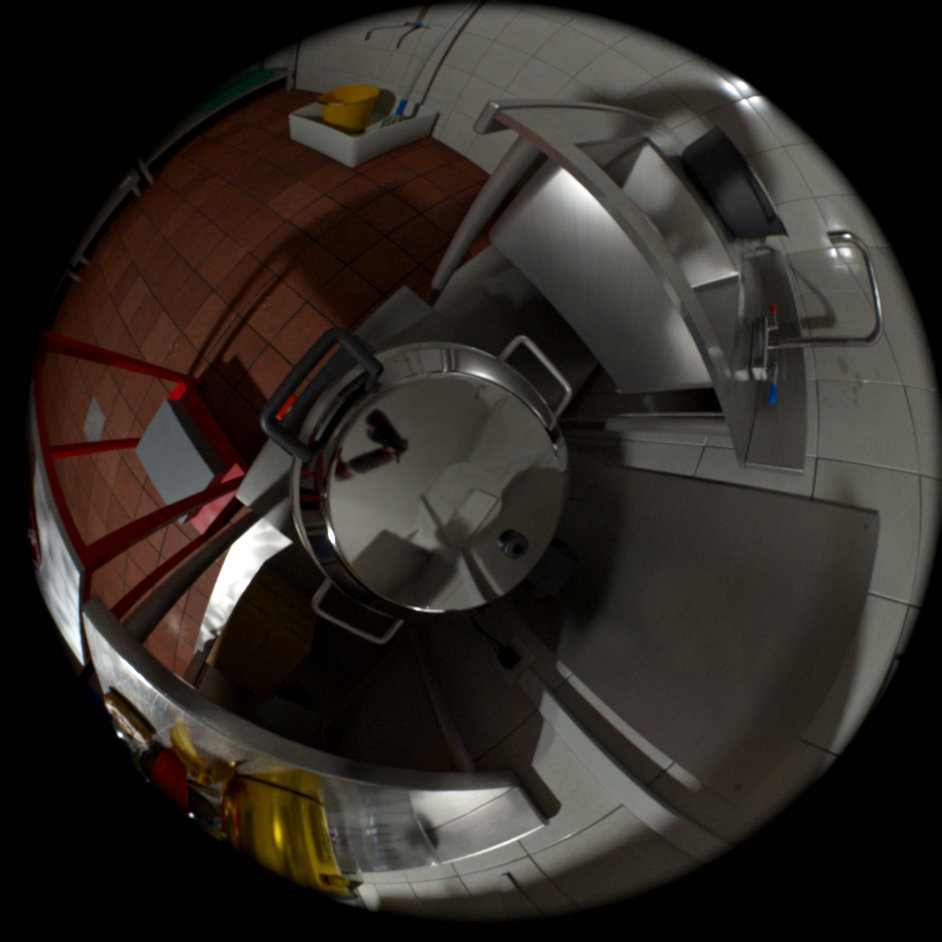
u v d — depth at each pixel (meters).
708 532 0.363
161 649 0.524
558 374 0.411
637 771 0.179
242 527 0.487
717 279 0.445
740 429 0.330
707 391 0.533
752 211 0.243
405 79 0.383
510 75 0.322
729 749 0.113
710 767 0.110
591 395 0.959
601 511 0.594
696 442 0.492
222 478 0.614
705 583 0.317
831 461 0.206
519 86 0.378
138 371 0.299
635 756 0.202
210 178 0.366
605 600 0.442
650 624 0.347
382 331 0.516
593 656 0.380
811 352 0.288
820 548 0.176
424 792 0.181
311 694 0.682
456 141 0.796
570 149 0.165
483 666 0.535
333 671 0.716
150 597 0.151
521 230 0.330
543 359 0.400
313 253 0.752
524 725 0.361
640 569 0.429
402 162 0.786
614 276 0.311
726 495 0.369
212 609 0.539
